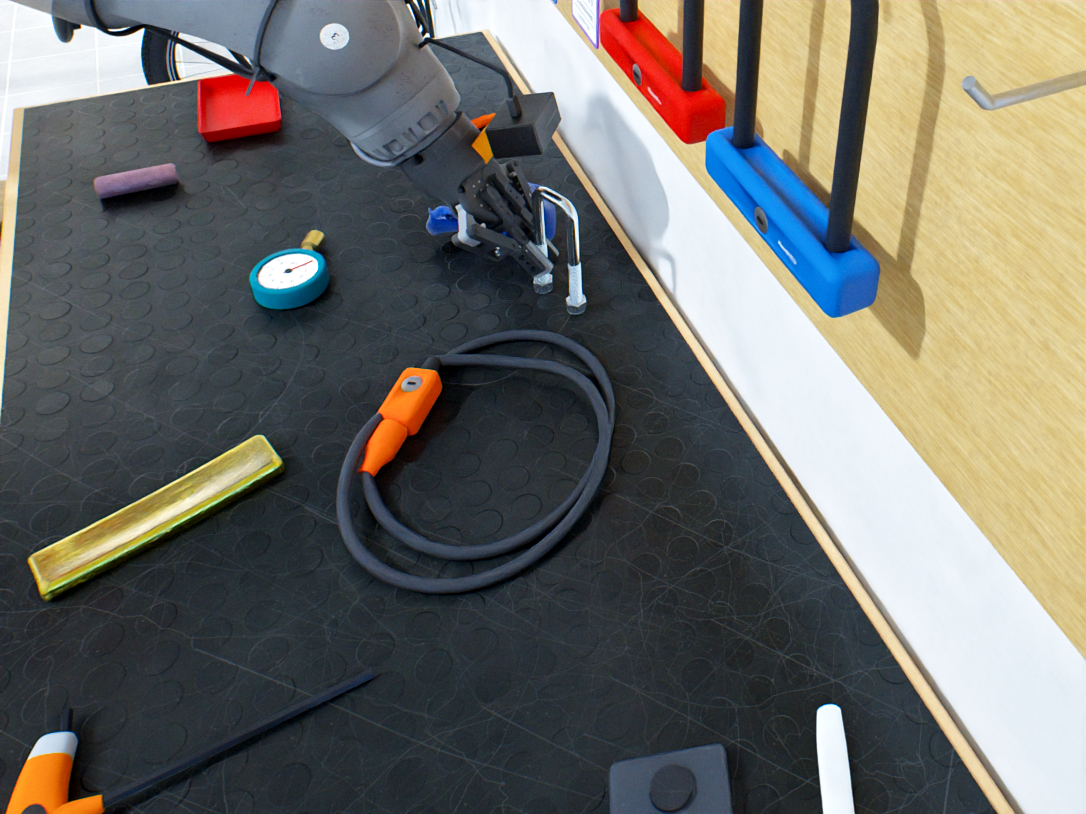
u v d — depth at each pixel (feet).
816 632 2.391
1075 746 1.930
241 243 3.356
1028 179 1.640
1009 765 2.156
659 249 3.430
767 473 2.766
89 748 2.039
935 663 2.347
